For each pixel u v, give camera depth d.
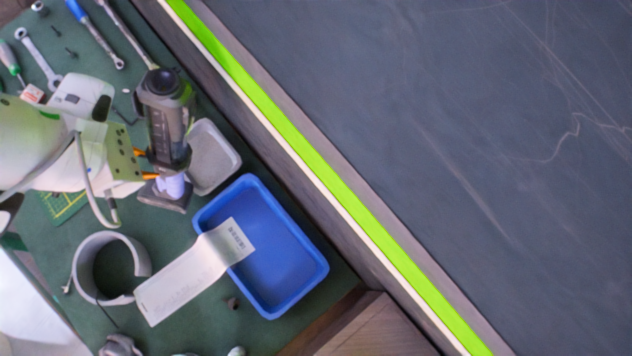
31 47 0.885
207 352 0.733
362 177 0.332
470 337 0.382
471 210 0.207
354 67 0.211
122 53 0.886
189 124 0.503
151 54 0.885
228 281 0.767
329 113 0.294
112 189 0.486
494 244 0.209
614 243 0.127
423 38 0.146
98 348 0.729
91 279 0.753
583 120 0.107
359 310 0.636
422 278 0.386
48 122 0.372
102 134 0.431
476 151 0.167
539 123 0.124
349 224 0.513
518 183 0.156
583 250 0.145
